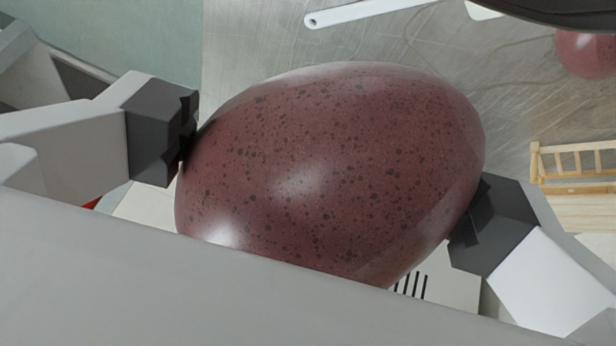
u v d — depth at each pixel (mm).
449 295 645
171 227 1932
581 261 66
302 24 437
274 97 74
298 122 69
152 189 1994
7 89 3091
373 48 430
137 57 2125
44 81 2751
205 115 666
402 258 72
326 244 67
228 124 77
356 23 411
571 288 67
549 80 386
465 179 69
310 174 66
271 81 81
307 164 66
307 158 66
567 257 68
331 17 407
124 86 75
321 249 68
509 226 74
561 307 69
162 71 2149
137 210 1927
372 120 66
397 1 365
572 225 420
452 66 413
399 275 77
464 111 70
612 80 364
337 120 67
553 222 75
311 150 66
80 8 1958
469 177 70
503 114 440
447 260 674
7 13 2224
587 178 474
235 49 508
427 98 68
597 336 58
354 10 390
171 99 76
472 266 82
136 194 1961
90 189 73
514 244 77
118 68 2280
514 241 76
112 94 72
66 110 65
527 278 75
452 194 69
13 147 54
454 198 69
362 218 66
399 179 65
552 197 400
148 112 71
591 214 395
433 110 67
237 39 492
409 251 71
